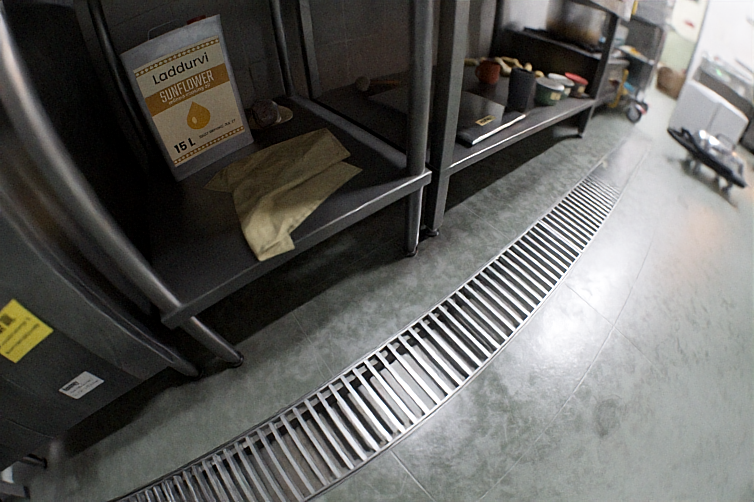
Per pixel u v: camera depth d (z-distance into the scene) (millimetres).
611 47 839
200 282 409
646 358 521
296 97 893
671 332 552
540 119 836
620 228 815
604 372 521
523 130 772
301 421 502
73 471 316
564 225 832
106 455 379
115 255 264
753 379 369
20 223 144
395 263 750
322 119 753
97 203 229
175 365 470
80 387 272
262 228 470
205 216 510
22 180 153
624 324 592
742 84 1367
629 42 1449
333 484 439
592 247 764
